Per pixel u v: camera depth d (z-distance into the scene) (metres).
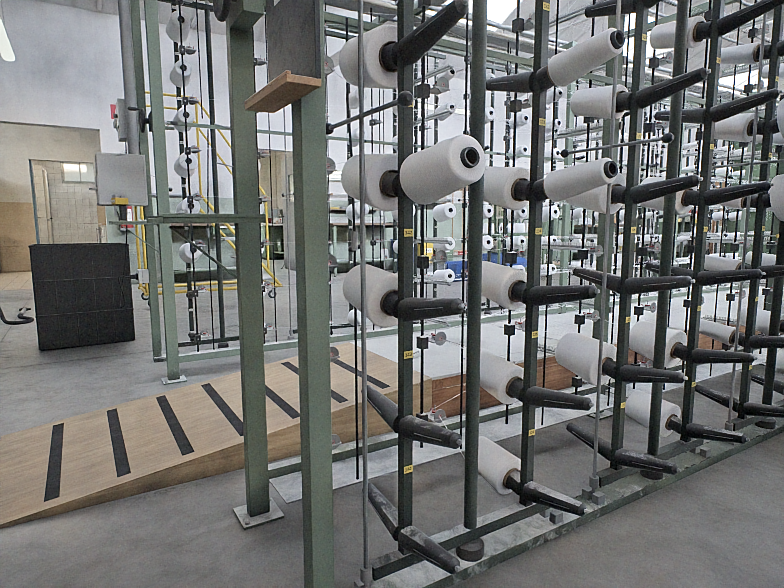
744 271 1.598
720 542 1.400
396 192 1.096
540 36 1.229
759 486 1.698
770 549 1.369
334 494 1.655
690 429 1.768
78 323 3.653
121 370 3.079
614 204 1.544
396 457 1.670
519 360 2.517
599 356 1.500
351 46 1.133
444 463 1.868
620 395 1.559
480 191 1.176
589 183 1.132
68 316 3.618
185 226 3.283
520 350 2.716
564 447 1.999
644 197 1.442
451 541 1.251
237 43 1.343
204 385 2.455
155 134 2.674
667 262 1.607
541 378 2.607
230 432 1.911
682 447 1.773
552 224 5.044
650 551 1.362
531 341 1.325
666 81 1.368
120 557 1.344
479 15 1.124
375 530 1.459
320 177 0.960
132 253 7.527
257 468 1.503
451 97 10.178
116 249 3.733
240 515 1.522
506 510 1.370
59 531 1.459
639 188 1.450
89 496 1.584
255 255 1.430
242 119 1.371
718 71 1.637
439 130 10.116
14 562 1.325
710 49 1.636
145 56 7.333
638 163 1.475
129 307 3.820
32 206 9.681
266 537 1.428
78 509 1.571
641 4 1.415
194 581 1.252
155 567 1.304
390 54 1.053
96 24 6.987
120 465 1.745
